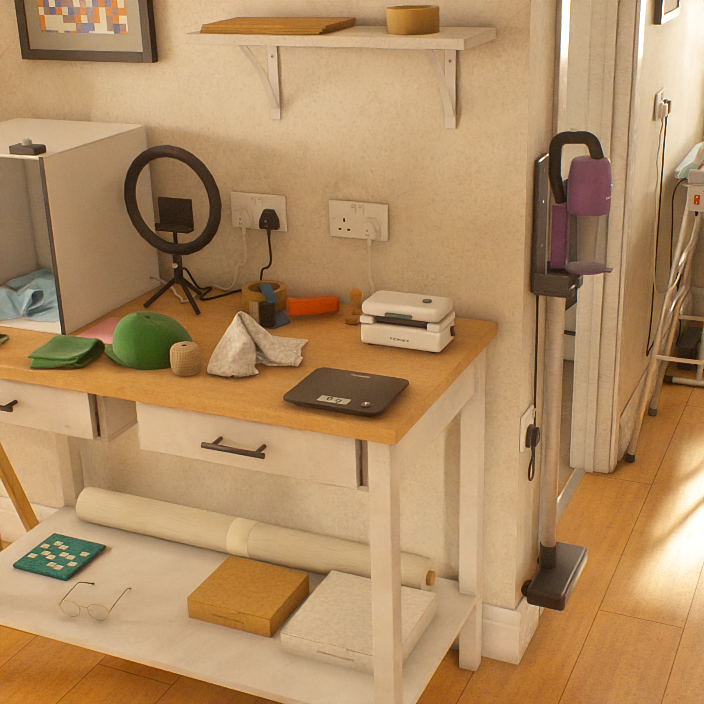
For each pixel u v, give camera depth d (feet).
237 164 8.837
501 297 8.301
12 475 10.477
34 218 9.661
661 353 14.511
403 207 8.377
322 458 7.027
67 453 10.297
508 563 9.073
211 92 8.712
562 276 8.198
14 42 9.314
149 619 8.810
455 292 8.441
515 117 7.794
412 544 9.399
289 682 8.044
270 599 8.701
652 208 12.795
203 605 8.707
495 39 7.666
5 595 9.181
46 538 9.998
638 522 11.355
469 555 8.863
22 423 8.008
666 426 13.379
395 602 7.228
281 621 8.668
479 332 8.116
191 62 8.694
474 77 7.817
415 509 9.265
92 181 8.369
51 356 7.733
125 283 8.910
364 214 8.498
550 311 8.474
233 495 10.020
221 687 9.150
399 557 7.189
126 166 8.729
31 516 10.804
